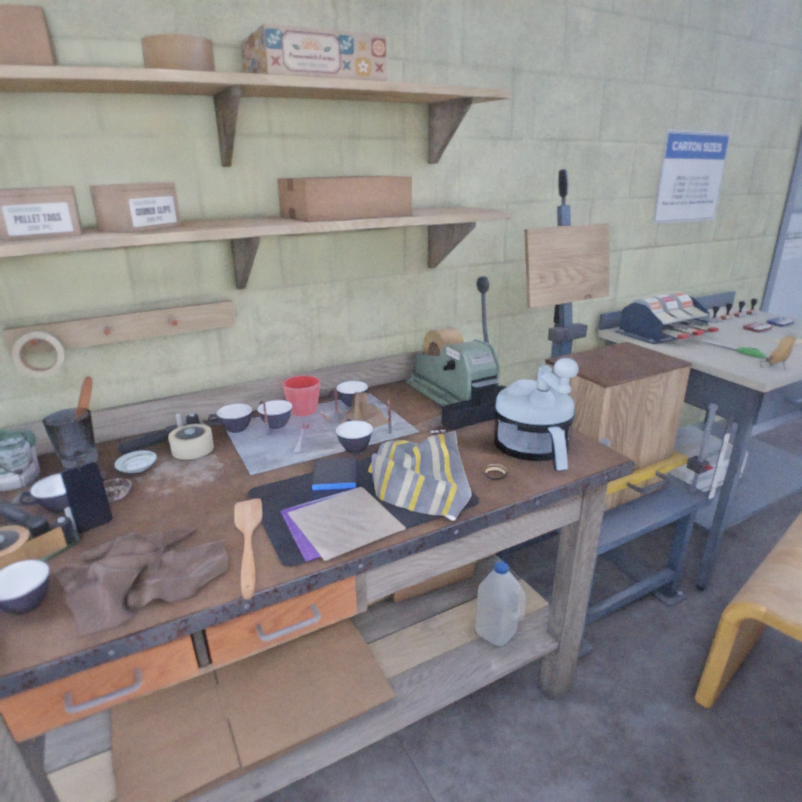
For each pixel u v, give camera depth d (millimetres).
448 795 1441
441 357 1702
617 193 2106
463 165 1751
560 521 1389
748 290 2766
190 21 1272
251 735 1324
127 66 1245
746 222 2562
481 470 1334
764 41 2201
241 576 985
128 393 1508
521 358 2170
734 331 2272
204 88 1220
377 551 1060
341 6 1415
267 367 1677
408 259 1777
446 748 1564
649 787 1447
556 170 1931
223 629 987
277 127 1448
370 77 1303
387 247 1726
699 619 1995
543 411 1319
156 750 1298
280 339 1666
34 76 1000
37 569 946
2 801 906
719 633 1558
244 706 1397
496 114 1742
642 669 1801
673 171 2206
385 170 1633
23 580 946
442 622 1693
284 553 1047
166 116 1319
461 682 1492
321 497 1224
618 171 2069
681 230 2359
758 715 1632
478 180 1796
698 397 1977
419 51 1554
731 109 2247
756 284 2782
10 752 882
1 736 864
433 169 1706
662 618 2005
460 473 1314
